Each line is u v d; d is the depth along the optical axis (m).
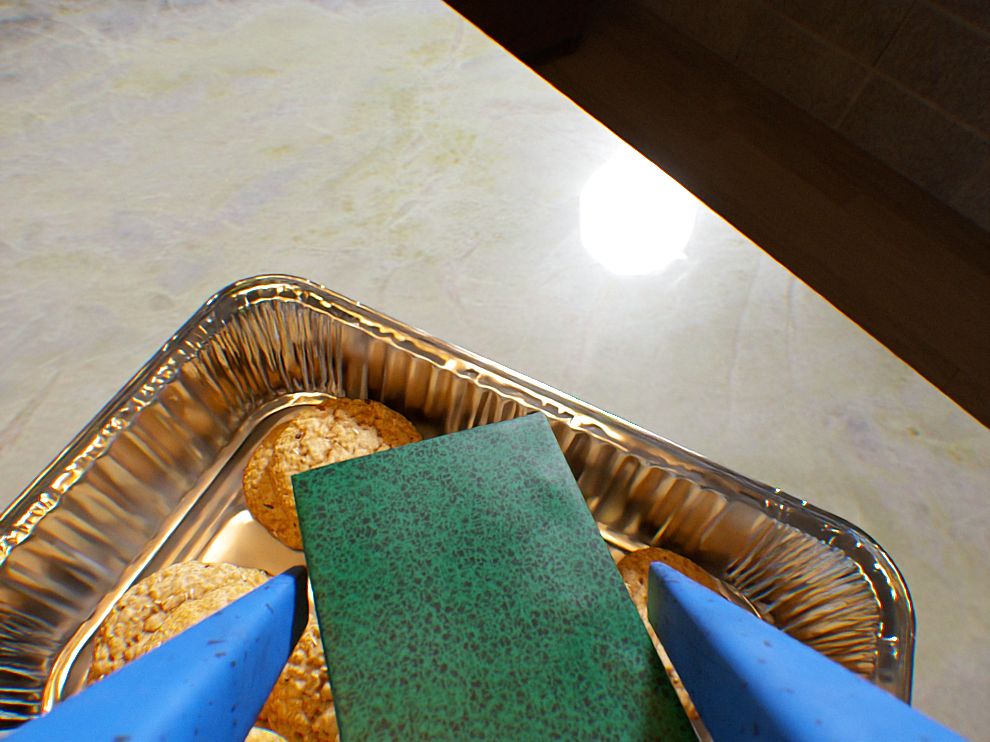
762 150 1.815
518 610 0.140
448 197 0.420
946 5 1.543
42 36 0.471
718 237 0.428
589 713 0.128
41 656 0.242
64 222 0.374
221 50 0.484
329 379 0.321
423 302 0.369
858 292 1.537
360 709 0.124
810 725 0.084
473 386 0.284
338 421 0.290
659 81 1.955
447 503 0.154
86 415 0.308
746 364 0.370
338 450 0.281
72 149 0.408
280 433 0.301
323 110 0.457
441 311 0.367
